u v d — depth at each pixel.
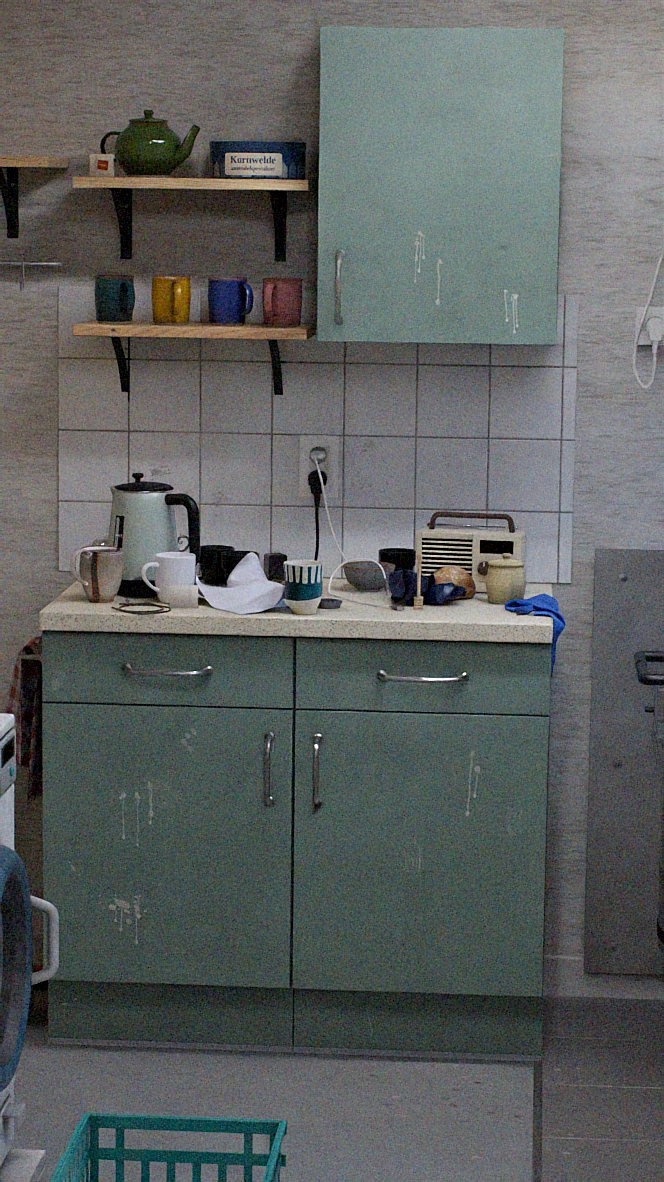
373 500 5.830
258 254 5.778
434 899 5.405
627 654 5.810
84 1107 5.192
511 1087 5.341
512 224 5.430
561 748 5.883
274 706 5.373
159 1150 4.410
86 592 5.479
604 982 5.935
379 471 5.820
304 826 5.403
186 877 5.436
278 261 5.777
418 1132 5.080
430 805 5.378
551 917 5.938
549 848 5.917
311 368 5.799
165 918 5.452
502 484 5.805
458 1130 5.094
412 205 5.439
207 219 5.775
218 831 5.418
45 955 5.482
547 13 5.661
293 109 5.728
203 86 5.735
